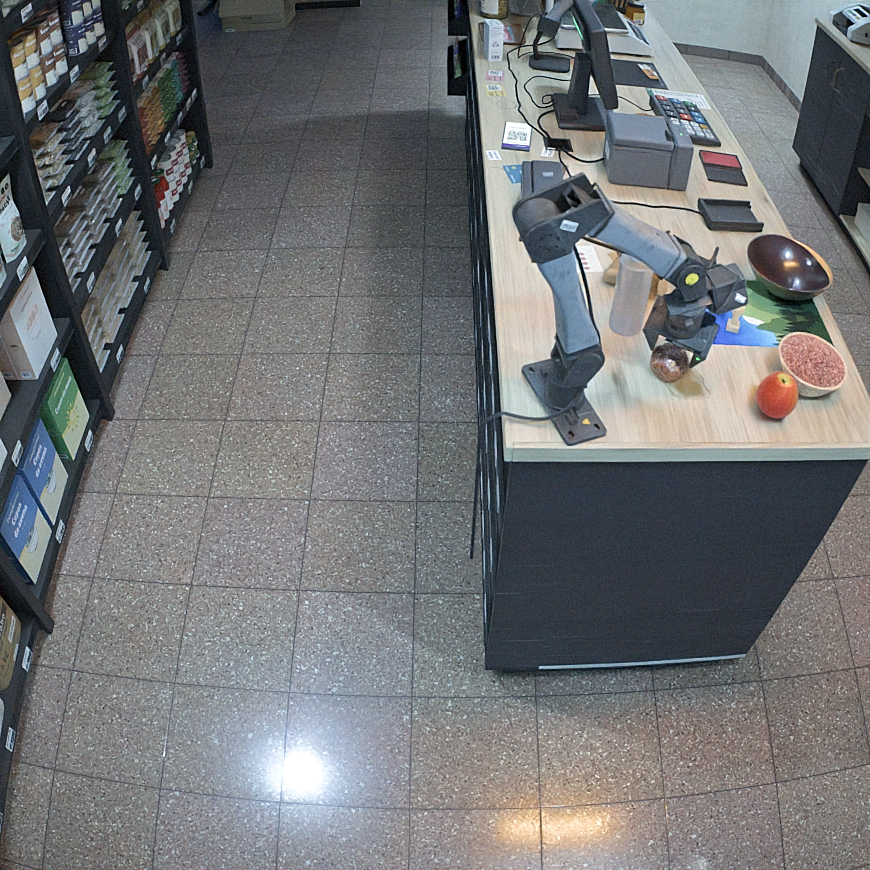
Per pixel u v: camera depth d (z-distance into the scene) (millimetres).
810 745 1871
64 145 2207
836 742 1867
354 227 3383
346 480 2495
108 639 2102
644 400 1409
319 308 3030
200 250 3295
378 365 2826
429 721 1976
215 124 4092
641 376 1448
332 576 2267
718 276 1247
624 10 2787
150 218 3022
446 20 5156
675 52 2543
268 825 1769
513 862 1712
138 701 1980
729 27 4716
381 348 2883
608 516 1499
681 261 1173
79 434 2451
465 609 2199
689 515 1500
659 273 1186
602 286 1619
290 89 4364
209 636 2127
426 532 2370
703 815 1767
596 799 1819
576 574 1649
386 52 4727
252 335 2933
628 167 1840
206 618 2165
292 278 3153
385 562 2300
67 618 2138
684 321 1274
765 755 1866
